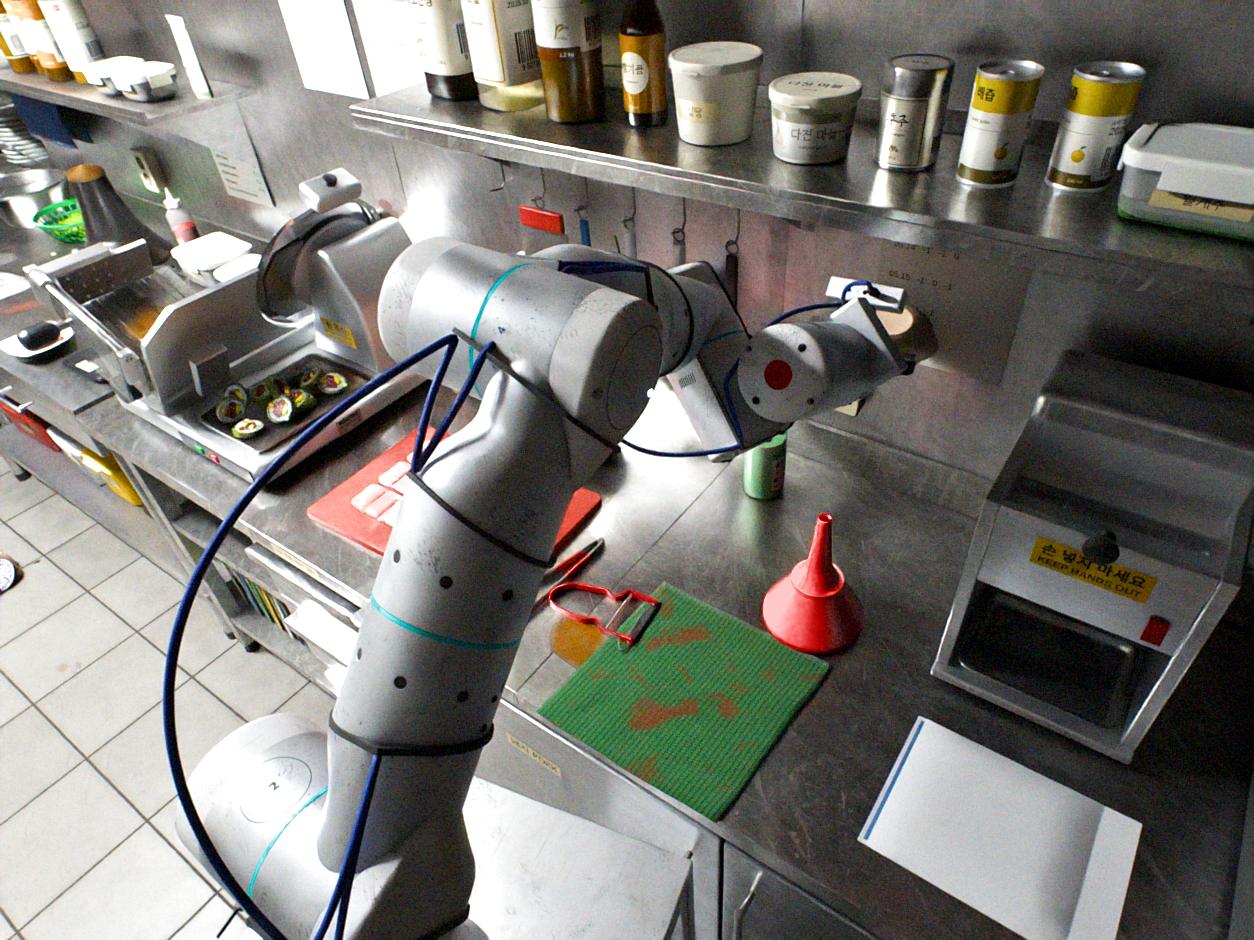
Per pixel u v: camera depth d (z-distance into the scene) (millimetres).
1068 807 937
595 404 480
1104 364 1012
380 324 534
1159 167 746
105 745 2083
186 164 2227
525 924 871
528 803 976
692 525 1360
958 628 1030
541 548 506
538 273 508
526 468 484
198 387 1554
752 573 1269
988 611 1143
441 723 496
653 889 891
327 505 1427
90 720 2144
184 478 1533
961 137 1010
